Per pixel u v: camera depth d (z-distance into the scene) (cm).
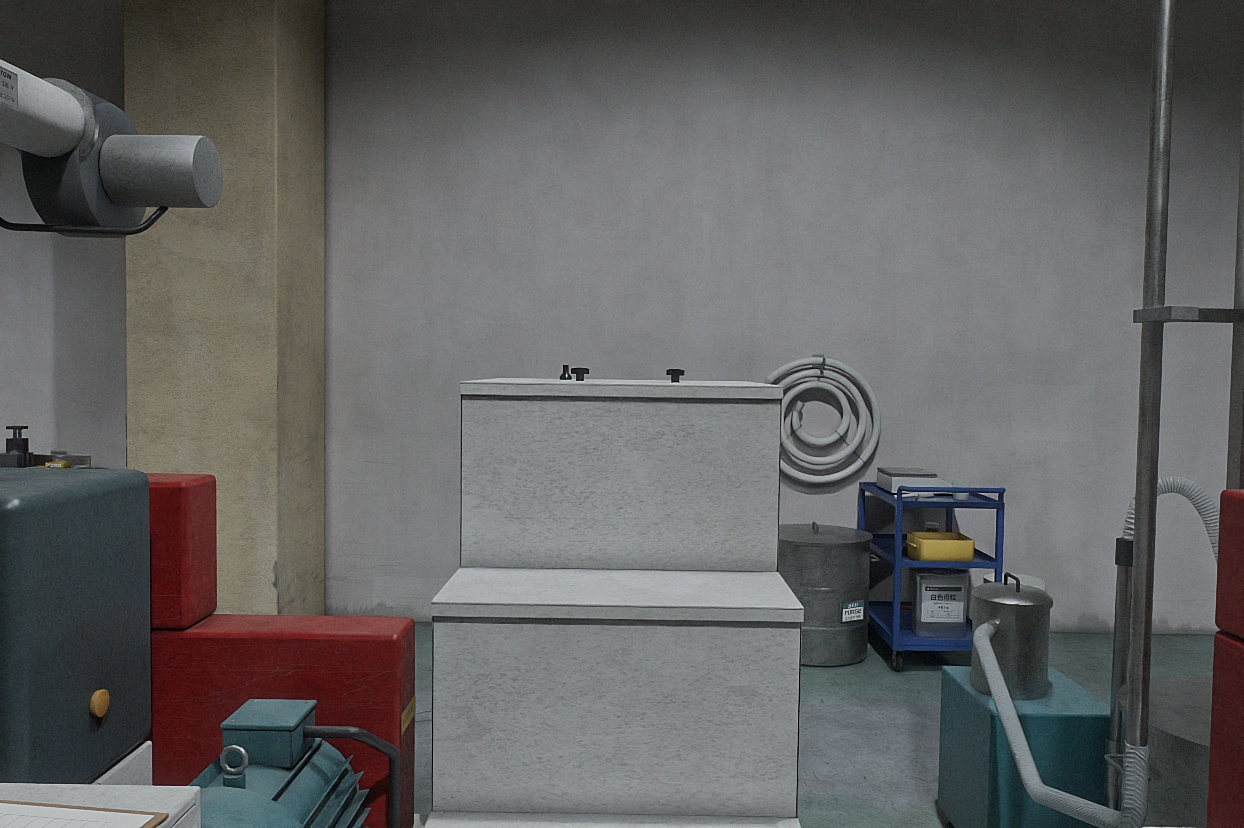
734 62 512.1
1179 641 509.2
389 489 523.9
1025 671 269.4
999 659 271.3
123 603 134.2
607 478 178.0
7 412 523.8
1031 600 269.1
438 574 525.7
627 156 514.8
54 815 68.3
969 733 275.5
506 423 177.7
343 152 516.0
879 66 511.5
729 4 510.7
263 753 133.3
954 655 478.6
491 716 154.8
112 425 523.6
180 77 443.7
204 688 152.0
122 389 522.7
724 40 511.6
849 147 513.5
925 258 515.8
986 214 514.5
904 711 399.1
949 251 515.5
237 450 451.2
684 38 511.7
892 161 513.6
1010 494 521.0
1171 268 514.9
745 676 154.2
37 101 128.8
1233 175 512.4
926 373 518.5
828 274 516.6
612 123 514.0
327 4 512.6
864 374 518.8
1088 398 518.3
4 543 110.8
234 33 442.6
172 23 442.6
